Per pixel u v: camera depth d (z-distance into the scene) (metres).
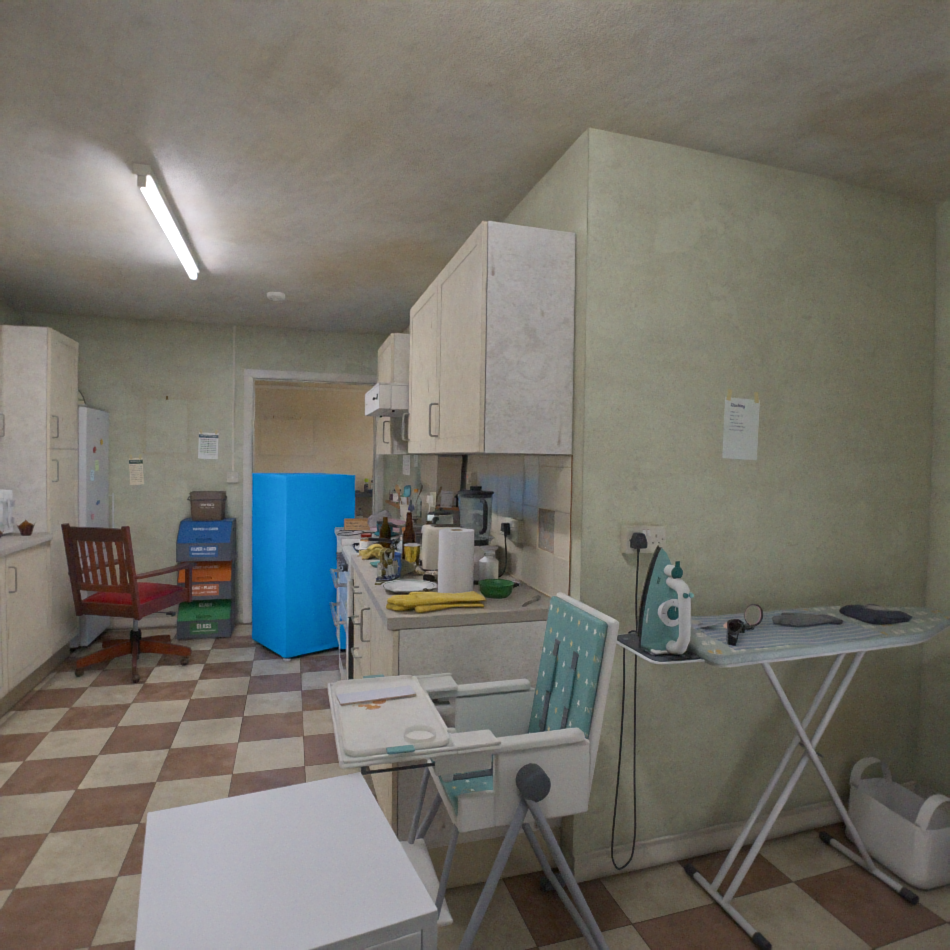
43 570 3.429
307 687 3.577
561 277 1.937
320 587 4.180
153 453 4.698
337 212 2.576
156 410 4.695
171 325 4.706
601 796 1.960
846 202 2.184
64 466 3.752
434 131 1.915
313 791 1.167
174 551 4.764
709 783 2.084
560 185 2.072
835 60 1.502
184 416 4.755
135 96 1.716
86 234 2.830
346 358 5.107
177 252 2.882
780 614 1.986
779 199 2.094
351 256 3.151
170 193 2.384
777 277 2.100
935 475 2.335
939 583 2.313
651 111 1.773
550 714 1.645
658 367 1.970
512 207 2.500
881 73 1.543
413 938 0.844
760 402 2.093
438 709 1.864
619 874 1.973
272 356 4.934
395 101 1.750
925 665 2.359
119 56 1.533
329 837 1.023
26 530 3.346
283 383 7.168
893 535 2.300
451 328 2.223
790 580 2.157
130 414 4.641
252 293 3.892
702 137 1.910
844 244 2.186
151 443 4.692
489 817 1.376
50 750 2.699
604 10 1.364
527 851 1.970
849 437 2.218
